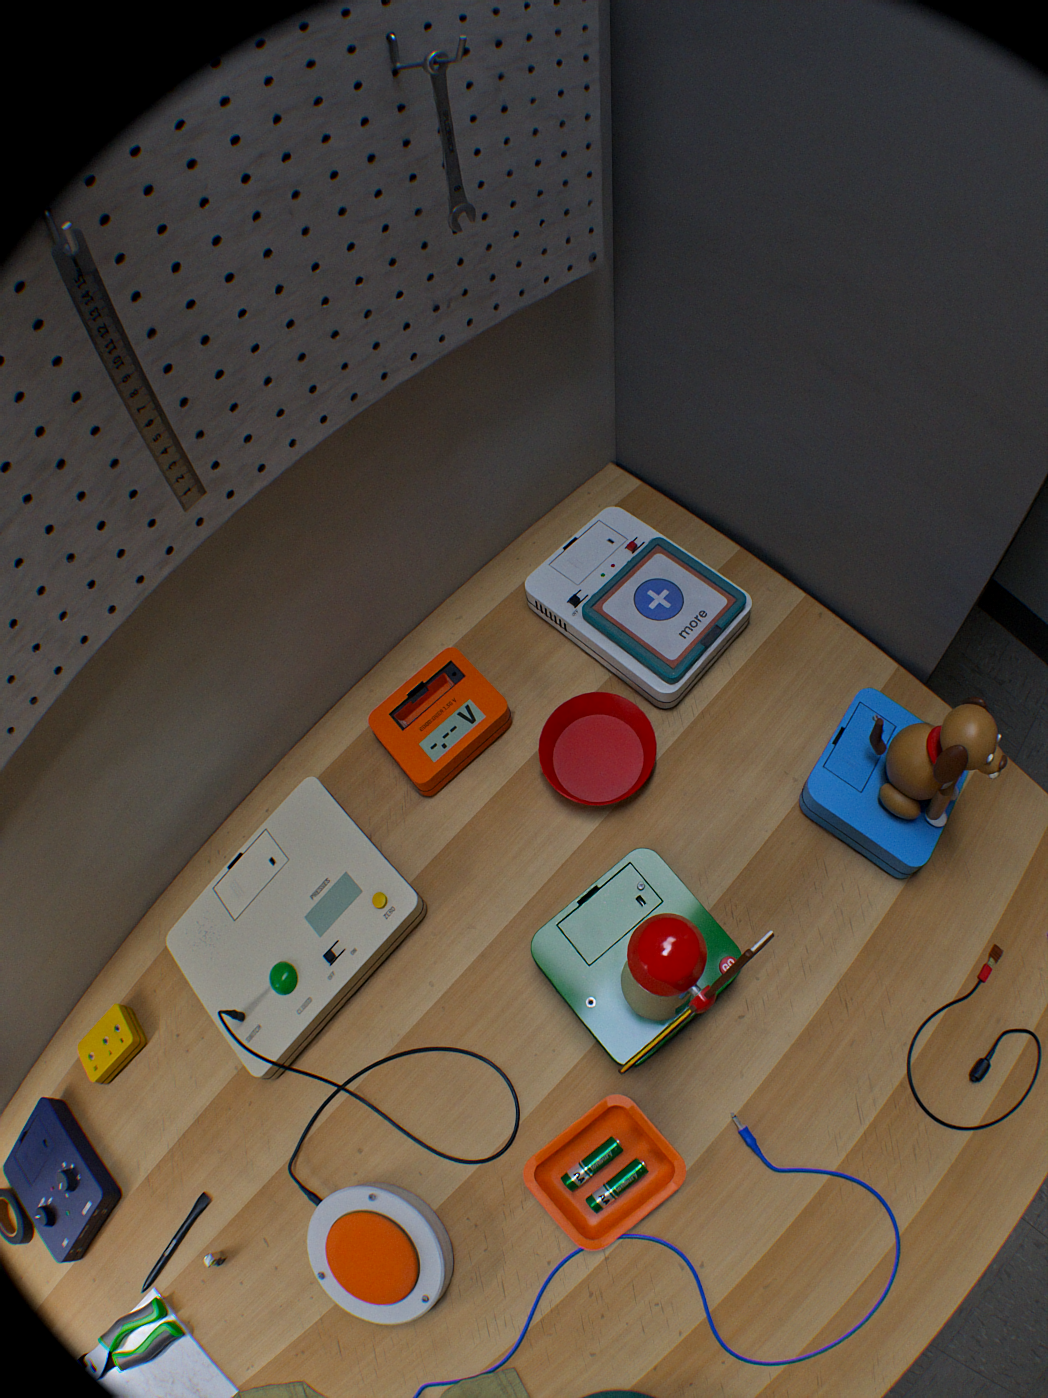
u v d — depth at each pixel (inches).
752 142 13.55
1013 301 12.37
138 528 12.71
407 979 20.61
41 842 15.37
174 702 17.78
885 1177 17.98
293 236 11.01
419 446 19.98
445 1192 18.01
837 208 13.76
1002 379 14.28
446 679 24.02
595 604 24.19
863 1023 19.96
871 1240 17.17
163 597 15.42
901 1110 18.81
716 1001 20.37
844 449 20.19
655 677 23.37
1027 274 11.52
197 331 10.83
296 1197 17.64
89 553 11.85
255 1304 15.89
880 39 8.78
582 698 23.47
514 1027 20.09
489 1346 15.96
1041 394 13.69
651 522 27.54
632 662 23.60
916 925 21.13
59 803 15.45
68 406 9.28
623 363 24.24
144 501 12.43
